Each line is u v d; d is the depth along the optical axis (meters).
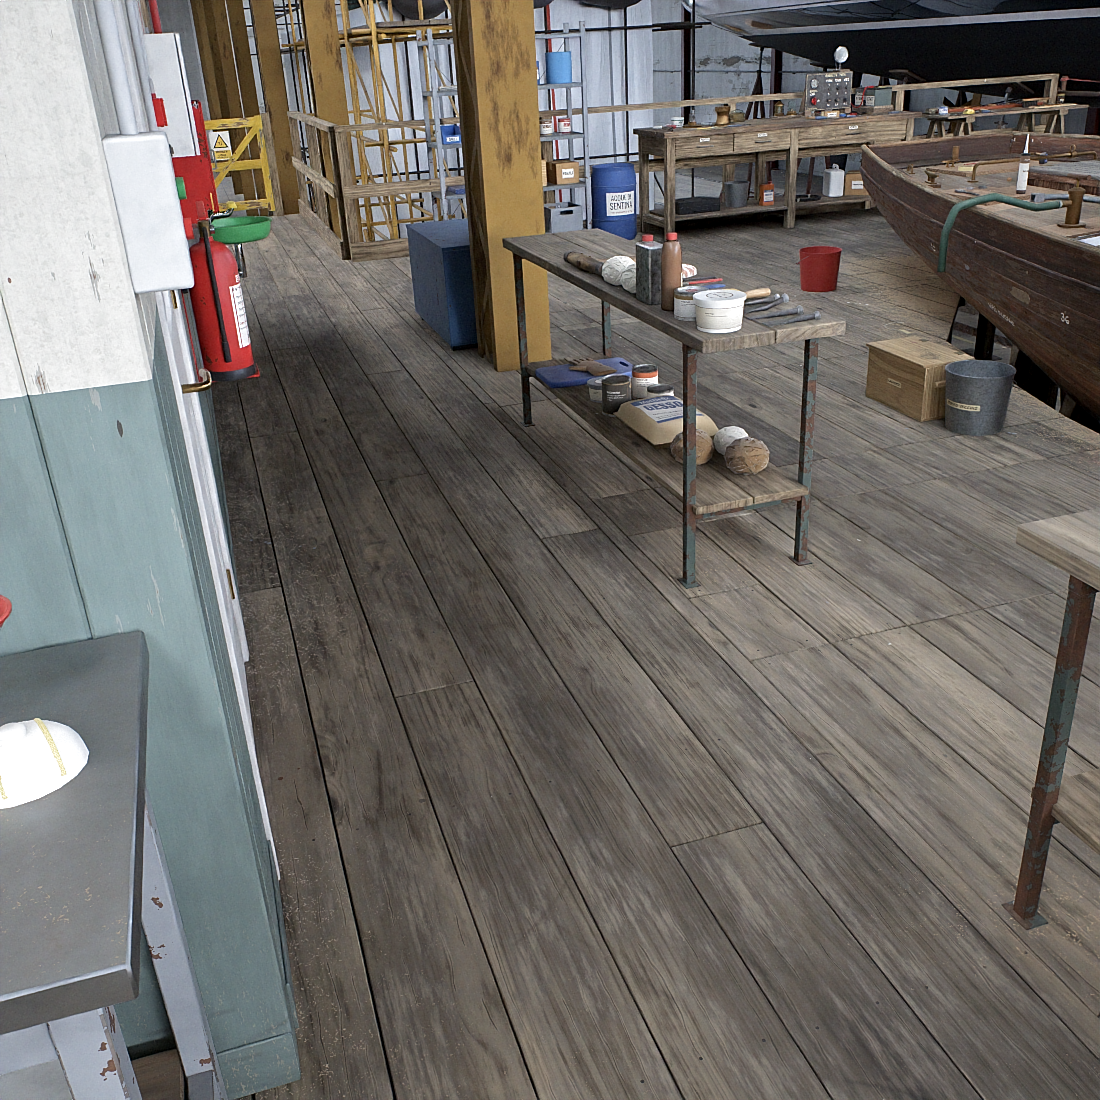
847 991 1.897
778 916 2.066
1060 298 4.512
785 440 4.475
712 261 8.123
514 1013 1.891
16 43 1.113
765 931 2.034
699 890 2.143
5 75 1.121
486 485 4.188
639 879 2.177
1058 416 4.573
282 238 10.293
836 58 9.436
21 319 1.215
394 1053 1.828
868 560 3.428
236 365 3.479
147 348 1.303
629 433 3.838
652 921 2.071
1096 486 3.873
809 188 21.375
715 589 3.303
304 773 2.558
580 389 4.358
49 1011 0.865
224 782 1.529
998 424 4.401
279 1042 1.740
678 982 1.934
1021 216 5.615
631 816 2.355
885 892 2.109
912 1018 1.838
